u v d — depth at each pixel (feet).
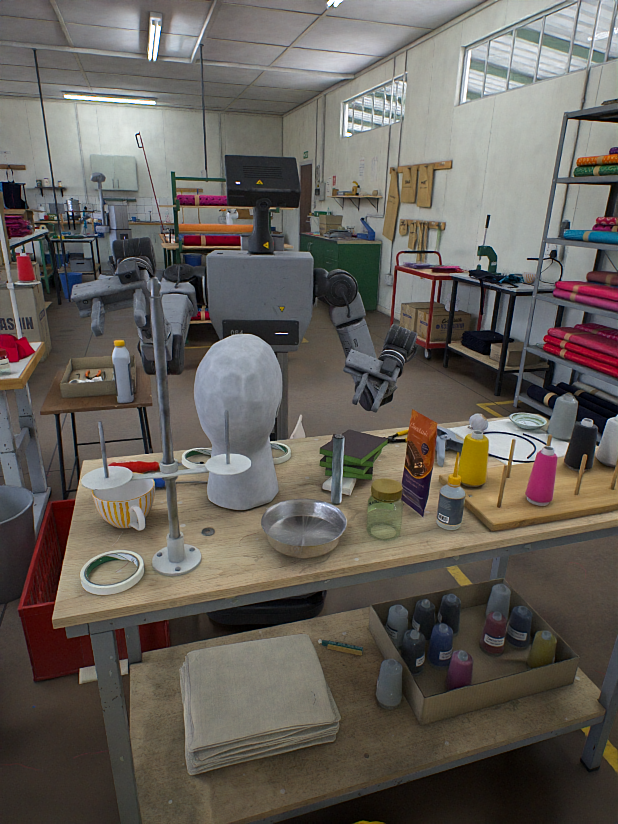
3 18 17.651
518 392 12.638
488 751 4.035
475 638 4.968
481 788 4.419
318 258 25.169
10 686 5.226
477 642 4.923
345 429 11.335
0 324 14.653
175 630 5.954
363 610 5.297
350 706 4.284
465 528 3.294
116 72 24.928
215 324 4.932
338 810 4.233
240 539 3.131
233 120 35.314
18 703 5.054
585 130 12.237
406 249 20.956
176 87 27.966
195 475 3.842
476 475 3.592
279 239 5.325
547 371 13.778
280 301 4.881
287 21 17.232
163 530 3.198
